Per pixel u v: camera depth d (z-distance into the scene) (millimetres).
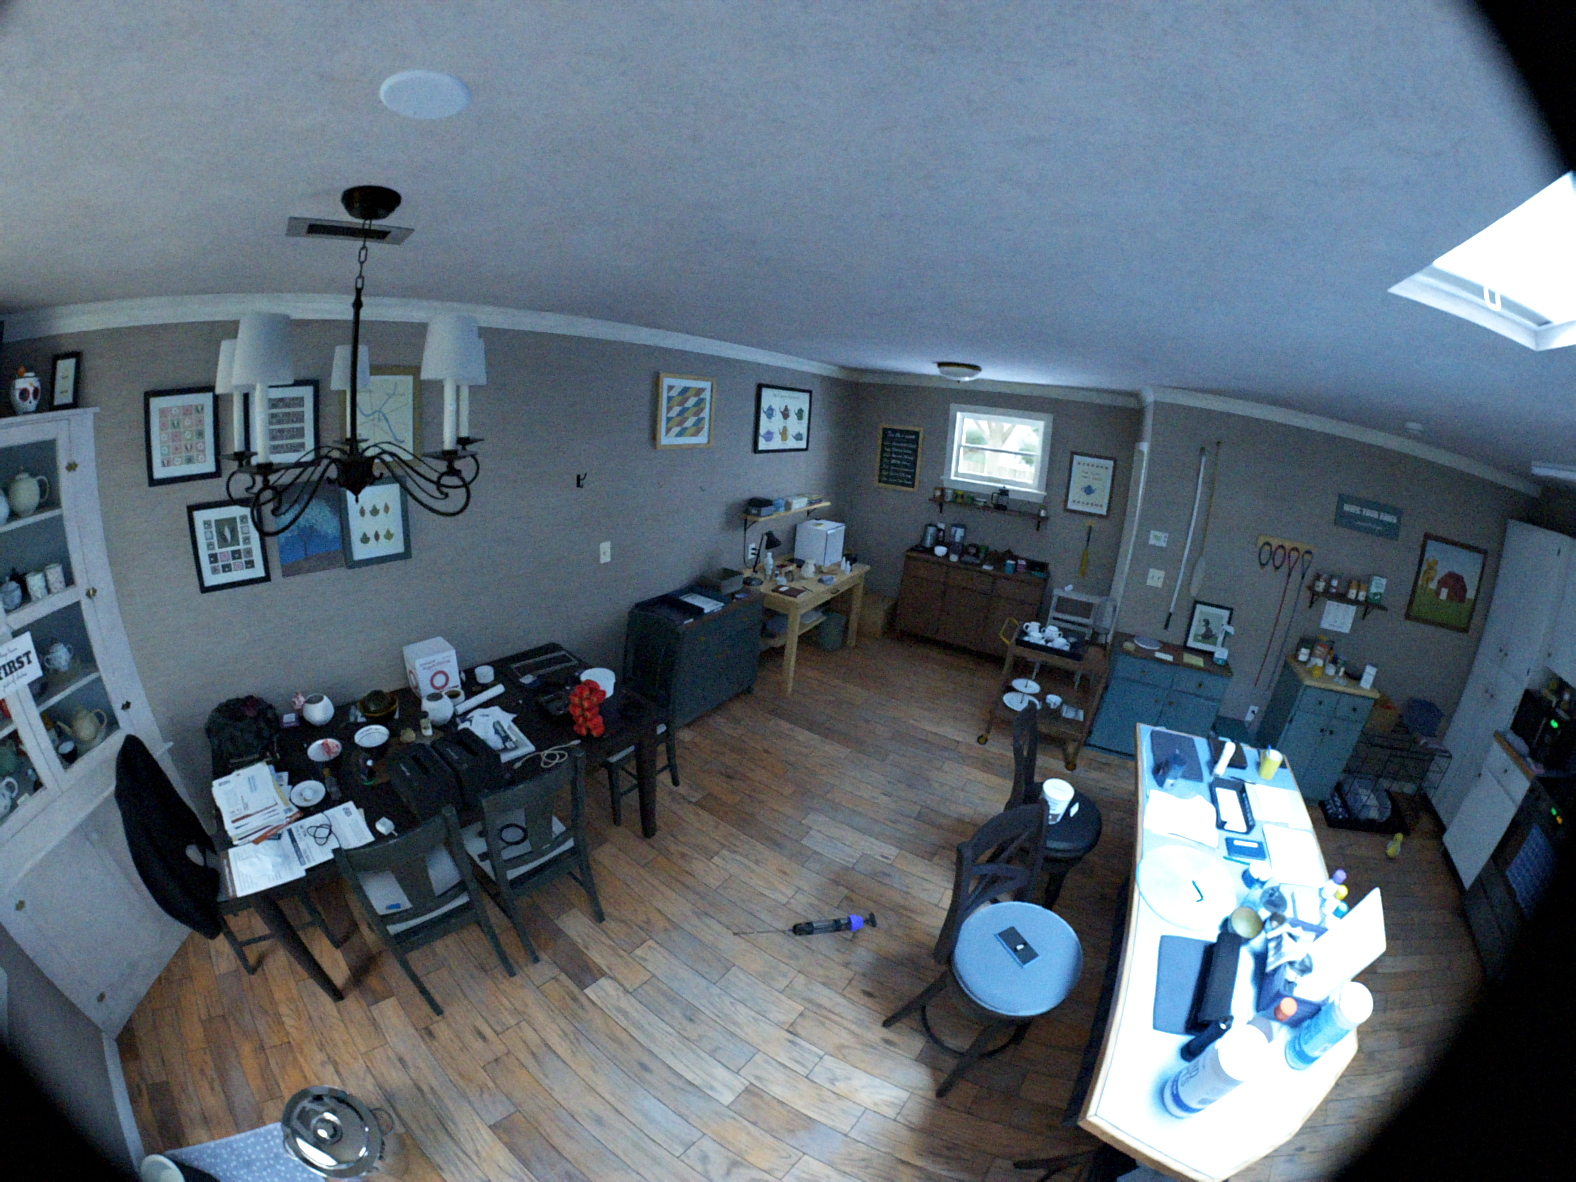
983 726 3166
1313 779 1493
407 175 687
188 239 634
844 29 379
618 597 2975
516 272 1476
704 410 3274
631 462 2890
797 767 2807
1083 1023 956
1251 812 900
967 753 2876
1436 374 454
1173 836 976
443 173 709
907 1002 1265
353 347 797
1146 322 1256
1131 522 3395
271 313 513
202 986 606
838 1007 1279
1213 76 241
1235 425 2185
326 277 1230
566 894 1765
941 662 4161
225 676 1308
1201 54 222
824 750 2976
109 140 209
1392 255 273
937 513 4606
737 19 378
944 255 1112
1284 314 741
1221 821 925
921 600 4369
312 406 1519
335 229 857
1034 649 2747
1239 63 200
